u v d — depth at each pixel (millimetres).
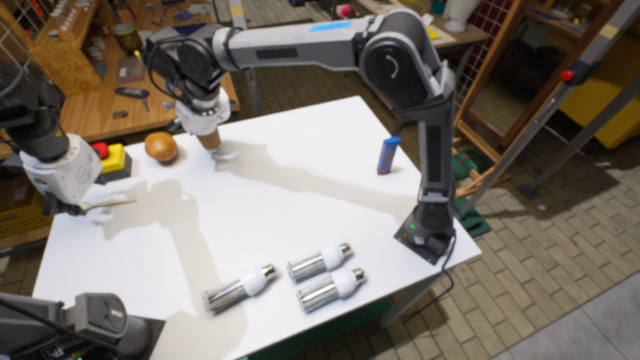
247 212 594
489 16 2098
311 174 667
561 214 1690
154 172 661
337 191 636
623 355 1210
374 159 705
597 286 1407
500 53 1395
